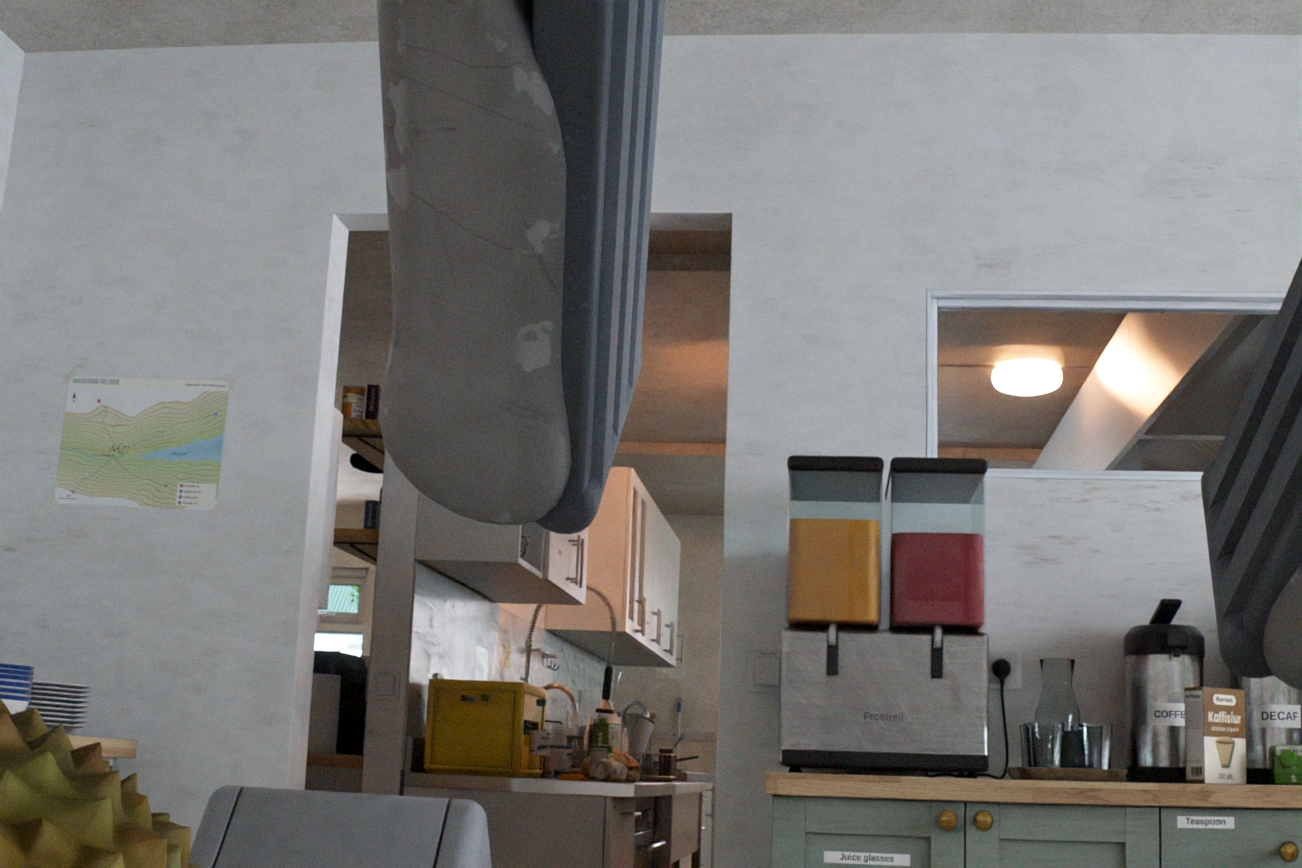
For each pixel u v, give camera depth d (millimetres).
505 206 77
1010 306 3456
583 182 76
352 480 9621
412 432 87
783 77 3599
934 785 2736
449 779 4599
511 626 6156
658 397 7163
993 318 5525
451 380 84
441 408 85
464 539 4753
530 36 72
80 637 3500
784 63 3606
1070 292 3410
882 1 3444
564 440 86
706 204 3552
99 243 3710
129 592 3510
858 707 2920
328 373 3634
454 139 75
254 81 3756
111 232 3713
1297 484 80
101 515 3558
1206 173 3434
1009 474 3339
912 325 3436
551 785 4561
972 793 2725
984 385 6699
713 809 8354
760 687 3294
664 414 7494
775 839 2767
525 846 4532
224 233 3677
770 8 3501
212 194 3703
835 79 3583
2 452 3622
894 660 2931
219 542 3511
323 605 3688
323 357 3597
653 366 6626
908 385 3408
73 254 3712
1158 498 3292
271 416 3562
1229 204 3412
